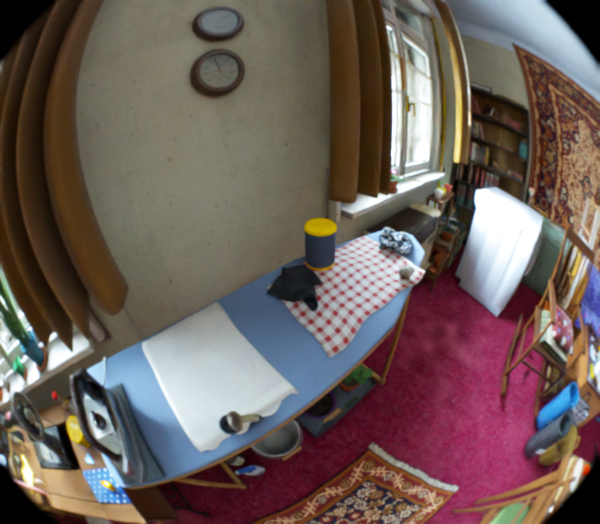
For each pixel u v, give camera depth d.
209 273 0.704
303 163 0.756
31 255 0.155
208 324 0.504
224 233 0.681
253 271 0.825
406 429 0.881
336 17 0.296
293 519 0.484
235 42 0.382
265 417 0.330
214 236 0.662
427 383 1.091
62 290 0.206
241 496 0.603
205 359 0.425
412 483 0.575
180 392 0.356
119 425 0.220
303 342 0.464
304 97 0.622
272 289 0.588
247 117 0.549
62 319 0.226
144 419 0.288
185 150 0.486
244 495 0.611
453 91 1.415
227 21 0.307
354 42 0.339
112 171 0.375
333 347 0.447
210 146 0.526
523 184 1.322
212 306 0.524
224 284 0.762
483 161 1.664
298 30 0.449
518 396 0.736
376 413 1.000
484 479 0.344
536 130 0.929
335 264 0.671
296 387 0.380
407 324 1.486
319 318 0.513
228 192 0.629
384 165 0.615
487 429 0.673
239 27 0.337
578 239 0.490
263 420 0.325
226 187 0.617
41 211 0.160
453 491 0.400
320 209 0.915
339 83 0.429
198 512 0.405
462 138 1.288
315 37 0.497
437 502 0.380
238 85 0.465
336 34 0.337
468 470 0.489
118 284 0.318
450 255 1.803
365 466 0.739
